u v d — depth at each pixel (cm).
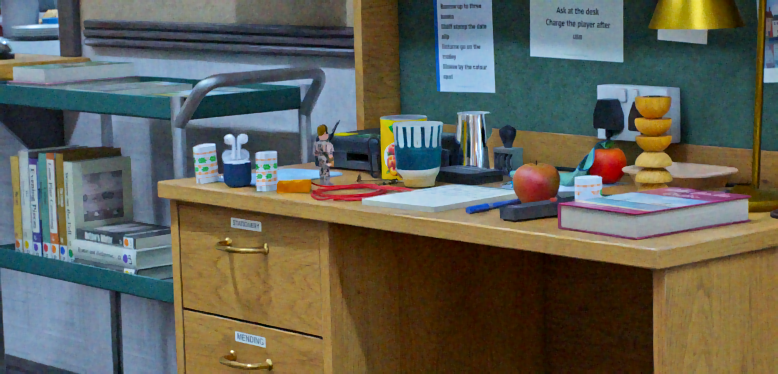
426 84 355.4
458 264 320.1
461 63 347.9
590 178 272.4
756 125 284.7
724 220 267.0
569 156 330.5
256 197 310.1
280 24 390.9
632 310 319.2
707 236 257.8
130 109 367.1
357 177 320.9
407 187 314.3
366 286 307.3
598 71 323.9
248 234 316.5
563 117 331.0
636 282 317.9
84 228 395.6
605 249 255.8
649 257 250.3
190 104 352.7
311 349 307.7
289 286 310.1
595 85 324.8
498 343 327.9
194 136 416.9
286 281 310.5
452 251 318.9
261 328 316.8
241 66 401.9
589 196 272.3
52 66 403.5
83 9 443.0
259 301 316.4
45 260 395.8
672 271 252.2
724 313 260.0
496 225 272.0
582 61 326.3
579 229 264.9
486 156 328.1
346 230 303.5
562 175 315.2
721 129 306.2
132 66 408.8
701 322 257.0
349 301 305.2
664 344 252.8
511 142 324.7
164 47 417.7
